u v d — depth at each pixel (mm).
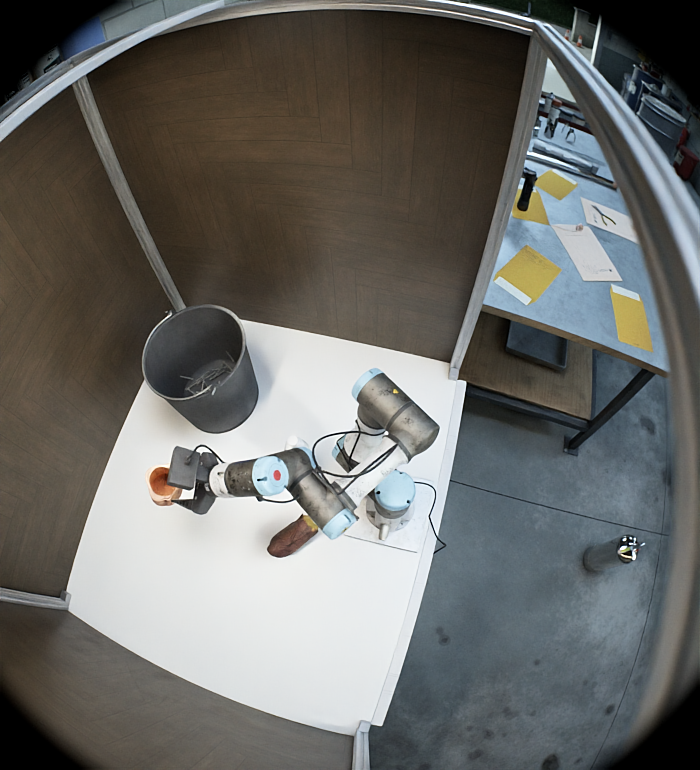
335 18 461
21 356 748
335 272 1074
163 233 1081
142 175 879
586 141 1813
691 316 102
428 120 619
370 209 855
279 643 941
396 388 775
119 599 982
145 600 986
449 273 961
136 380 1267
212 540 1071
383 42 492
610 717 1204
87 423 1052
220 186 884
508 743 1242
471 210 777
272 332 1371
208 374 1300
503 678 1413
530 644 1475
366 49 512
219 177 858
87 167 766
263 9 435
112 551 1049
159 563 1038
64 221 766
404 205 820
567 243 1351
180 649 924
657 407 1955
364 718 835
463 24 420
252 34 507
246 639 945
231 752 537
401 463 740
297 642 942
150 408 1262
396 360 1305
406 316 1156
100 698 521
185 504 761
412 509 1040
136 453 1192
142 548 1057
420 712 1371
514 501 1789
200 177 865
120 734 424
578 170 1583
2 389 701
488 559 1677
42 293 771
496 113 560
